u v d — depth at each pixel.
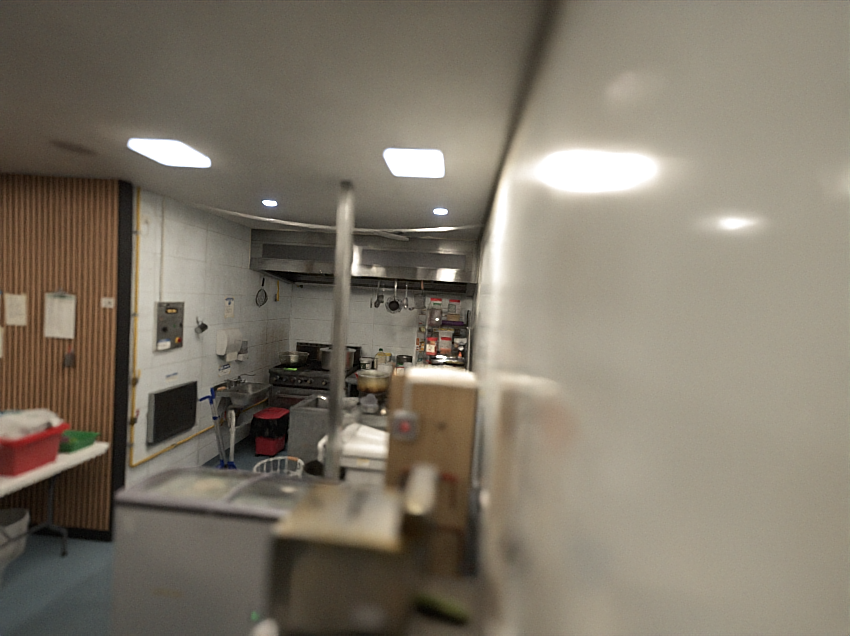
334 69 1.186
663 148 0.320
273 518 1.782
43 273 2.735
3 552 2.532
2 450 2.146
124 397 2.793
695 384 0.255
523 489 0.800
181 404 3.391
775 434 0.191
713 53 0.265
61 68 1.312
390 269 4.226
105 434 2.750
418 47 1.057
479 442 2.112
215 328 3.863
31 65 1.311
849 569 0.154
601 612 0.374
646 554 0.302
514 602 0.821
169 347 3.235
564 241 0.610
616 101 0.437
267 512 1.791
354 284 5.279
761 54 0.221
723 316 0.233
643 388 0.324
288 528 1.072
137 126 1.740
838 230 0.167
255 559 1.806
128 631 1.883
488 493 1.475
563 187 0.643
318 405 3.705
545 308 0.710
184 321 3.428
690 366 0.262
